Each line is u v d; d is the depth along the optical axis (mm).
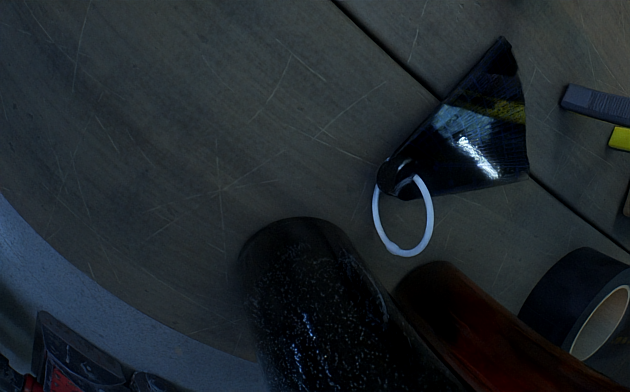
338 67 163
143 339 530
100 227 95
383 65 176
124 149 109
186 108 126
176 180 120
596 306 207
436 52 192
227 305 123
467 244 201
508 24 220
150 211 111
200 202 125
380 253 170
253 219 137
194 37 129
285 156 148
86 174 96
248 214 136
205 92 131
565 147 250
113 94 108
